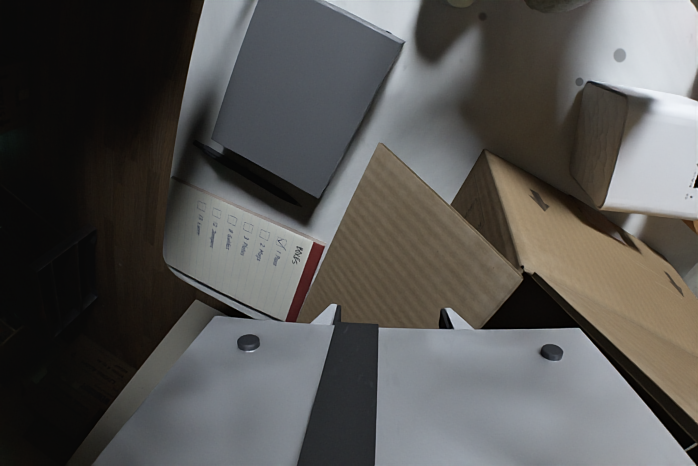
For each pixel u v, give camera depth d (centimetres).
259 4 26.3
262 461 5.7
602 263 20.9
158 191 141.8
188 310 161.3
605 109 23.1
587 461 5.2
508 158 32.1
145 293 180.0
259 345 9.2
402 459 5.7
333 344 9.2
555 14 24.9
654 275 24.6
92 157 142.5
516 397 7.1
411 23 28.4
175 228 46.0
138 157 135.8
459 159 33.5
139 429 6.1
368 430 6.0
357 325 10.2
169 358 138.7
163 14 103.8
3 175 169.0
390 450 6.0
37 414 196.9
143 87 119.3
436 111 31.8
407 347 9.3
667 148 19.9
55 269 168.7
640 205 22.4
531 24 25.9
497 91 29.4
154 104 121.8
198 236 45.6
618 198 22.7
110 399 206.9
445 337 9.7
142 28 107.7
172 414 6.6
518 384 7.5
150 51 111.5
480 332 9.8
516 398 7.1
